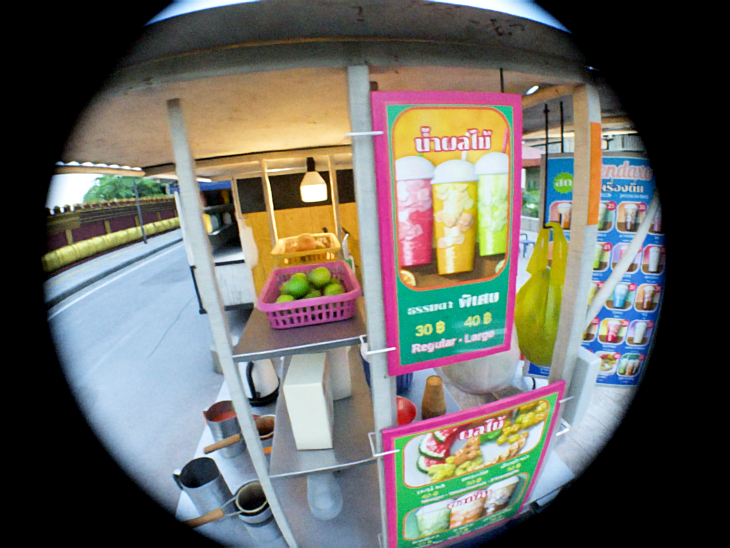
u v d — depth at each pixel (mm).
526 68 327
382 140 311
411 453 437
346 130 821
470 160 332
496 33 287
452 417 431
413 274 357
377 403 410
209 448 729
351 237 2037
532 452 500
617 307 654
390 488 453
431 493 476
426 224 343
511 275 382
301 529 627
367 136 316
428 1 225
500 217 358
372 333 379
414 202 334
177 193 3069
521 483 527
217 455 869
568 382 478
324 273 558
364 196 332
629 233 601
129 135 542
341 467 500
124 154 720
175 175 1259
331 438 540
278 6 226
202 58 270
